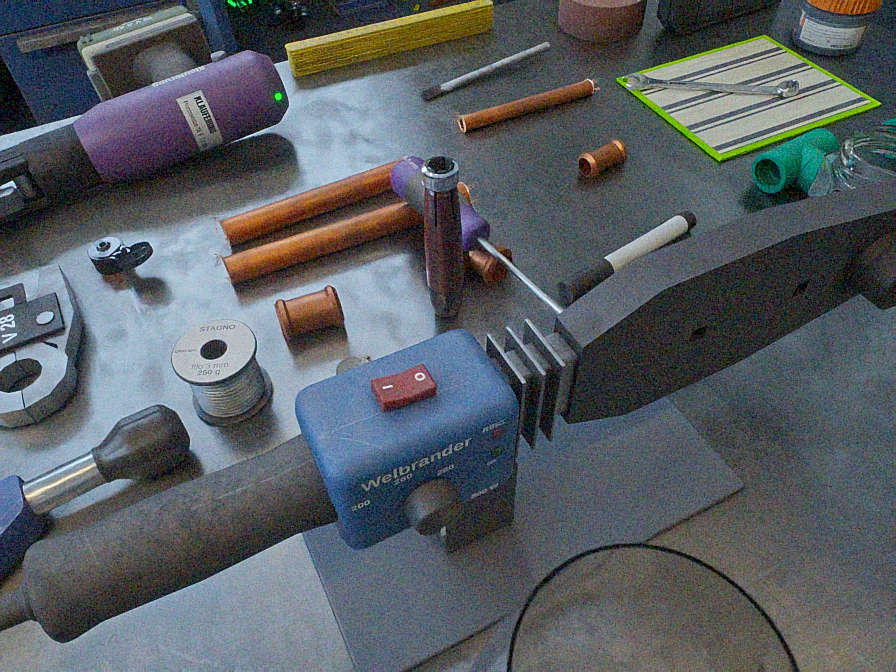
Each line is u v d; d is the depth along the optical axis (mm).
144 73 710
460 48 773
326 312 488
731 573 378
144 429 405
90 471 402
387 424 282
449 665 352
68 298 506
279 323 481
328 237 542
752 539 390
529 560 380
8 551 383
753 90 682
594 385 342
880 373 463
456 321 505
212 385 419
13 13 1658
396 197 602
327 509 288
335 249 549
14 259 565
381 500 288
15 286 510
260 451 438
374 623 361
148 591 269
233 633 365
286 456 290
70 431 453
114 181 608
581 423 437
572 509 399
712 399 453
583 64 741
